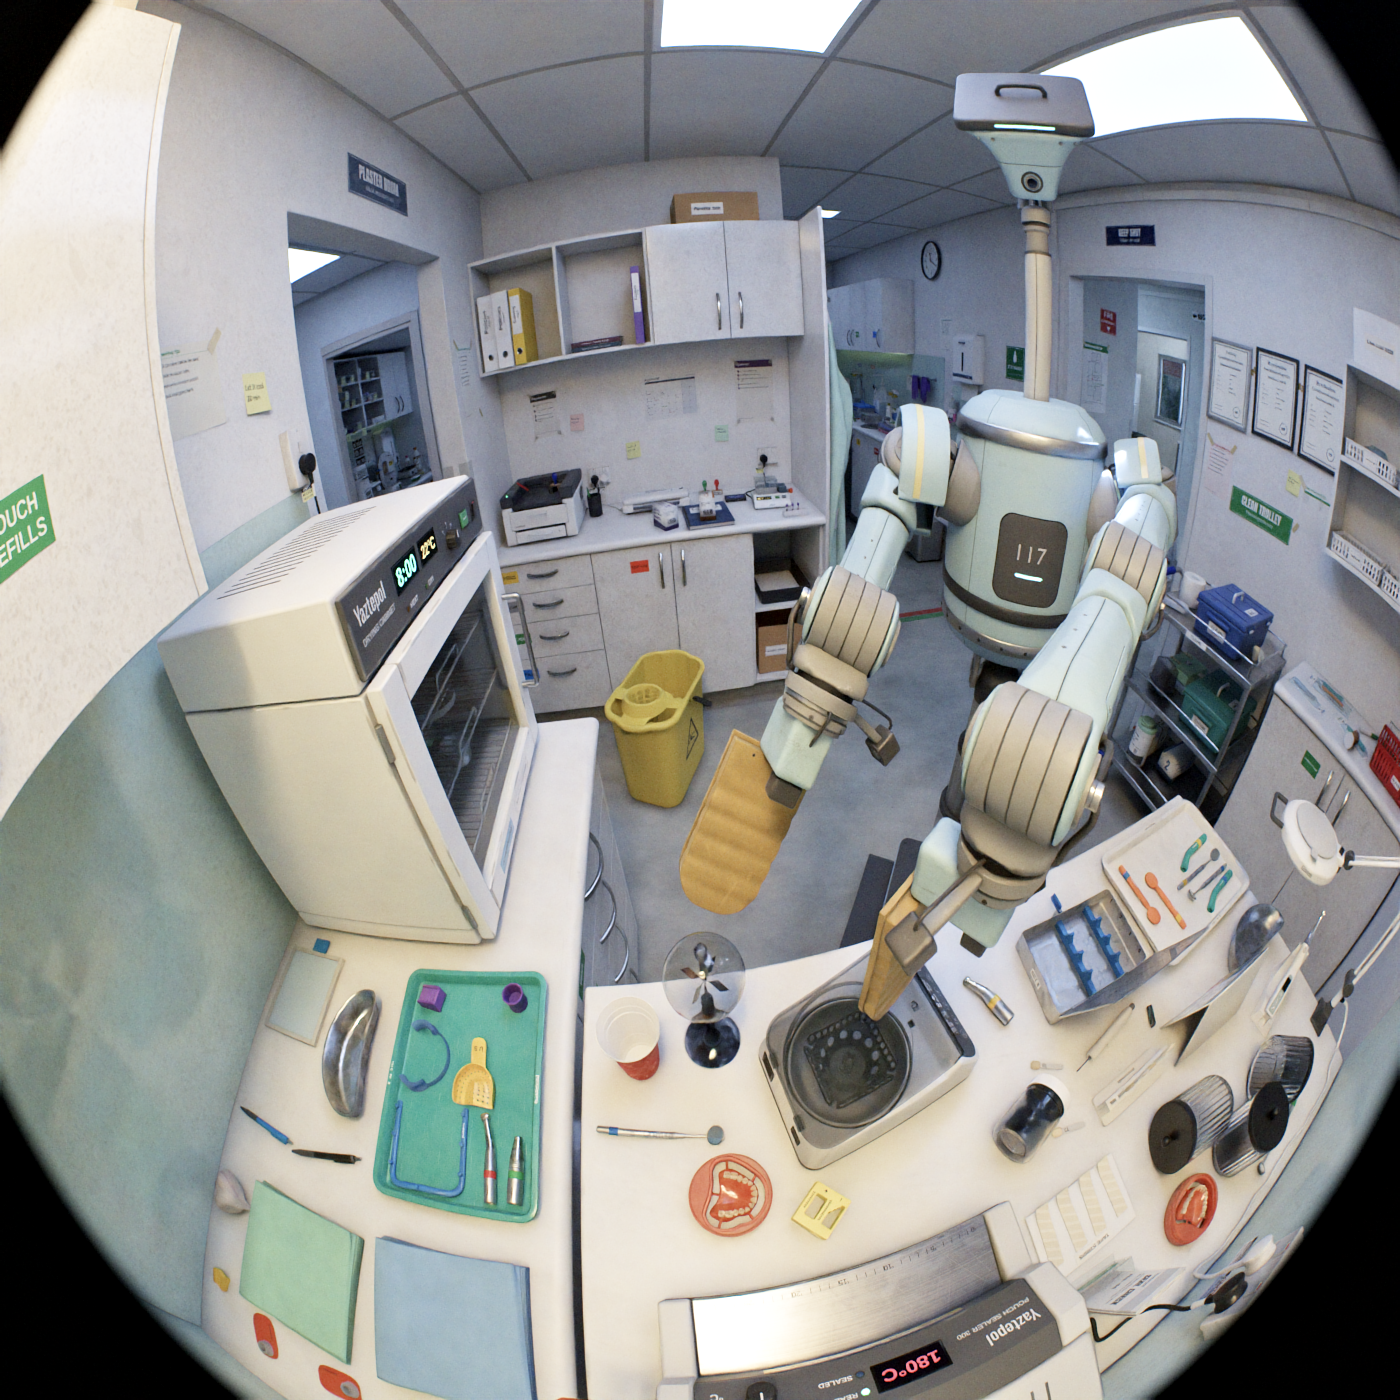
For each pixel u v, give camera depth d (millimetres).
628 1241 340
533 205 2012
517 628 2309
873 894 1503
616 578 2260
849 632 399
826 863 1790
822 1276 270
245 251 563
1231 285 913
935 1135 399
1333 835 237
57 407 121
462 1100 470
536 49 899
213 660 436
